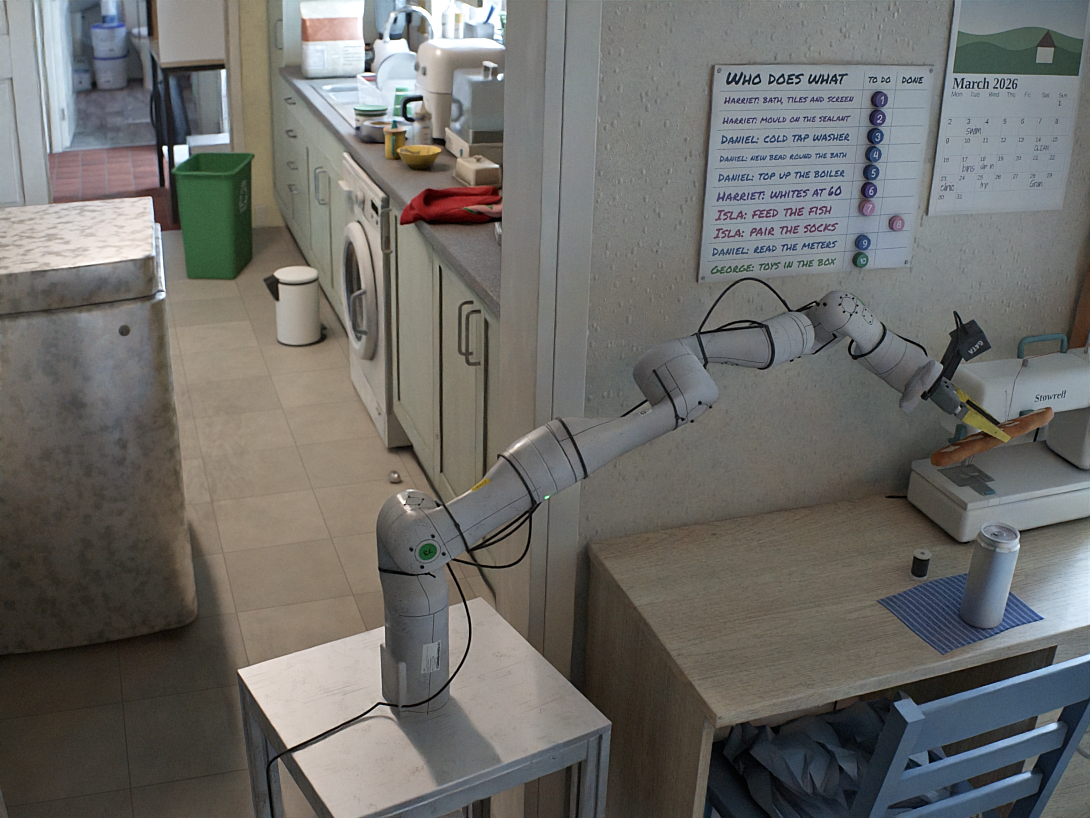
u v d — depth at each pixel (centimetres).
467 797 167.5
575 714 179.0
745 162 187.1
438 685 176.8
